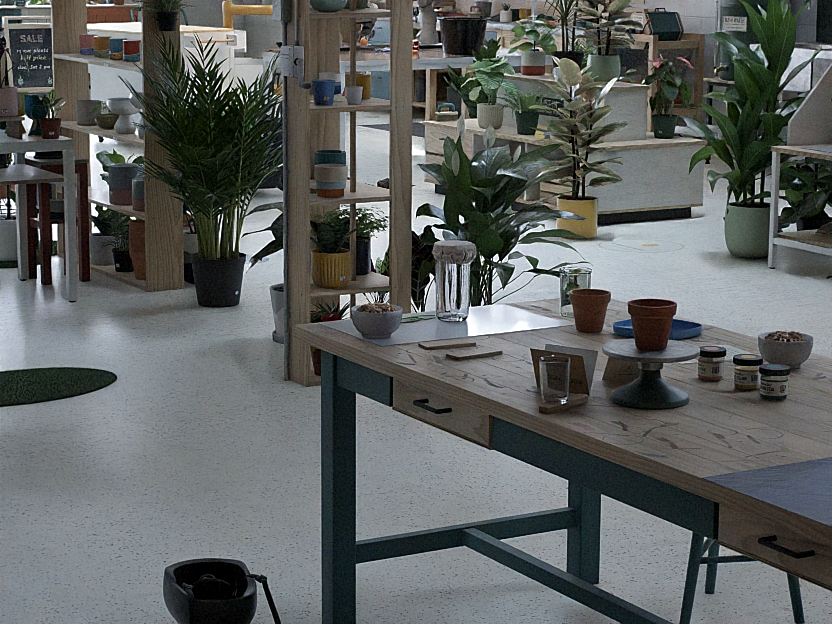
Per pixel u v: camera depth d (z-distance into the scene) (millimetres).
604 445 3965
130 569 5645
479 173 7897
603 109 11362
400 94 7853
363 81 8003
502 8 18137
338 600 5143
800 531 3485
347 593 5153
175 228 9847
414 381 4583
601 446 3974
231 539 5923
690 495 3842
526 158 7762
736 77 10776
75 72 10717
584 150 11877
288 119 7787
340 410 5058
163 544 5872
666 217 12321
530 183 7718
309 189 7725
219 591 5244
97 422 7286
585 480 4139
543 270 7793
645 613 4682
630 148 12035
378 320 4879
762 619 5269
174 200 9821
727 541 3758
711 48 15711
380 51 15297
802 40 14809
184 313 9304
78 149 10793
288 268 7897
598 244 11348
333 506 5093
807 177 10937
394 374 4659
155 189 9764
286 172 7814
